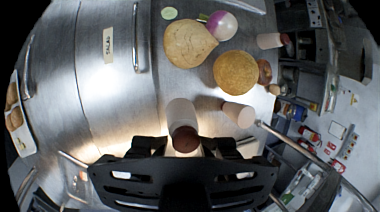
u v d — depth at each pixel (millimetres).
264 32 286
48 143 171
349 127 776
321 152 1350
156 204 70
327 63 583
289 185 1533
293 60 1016
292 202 1965
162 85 276
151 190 66
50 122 160
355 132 666
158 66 251
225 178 95
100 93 196
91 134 250
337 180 134
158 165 61
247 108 263
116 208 68
